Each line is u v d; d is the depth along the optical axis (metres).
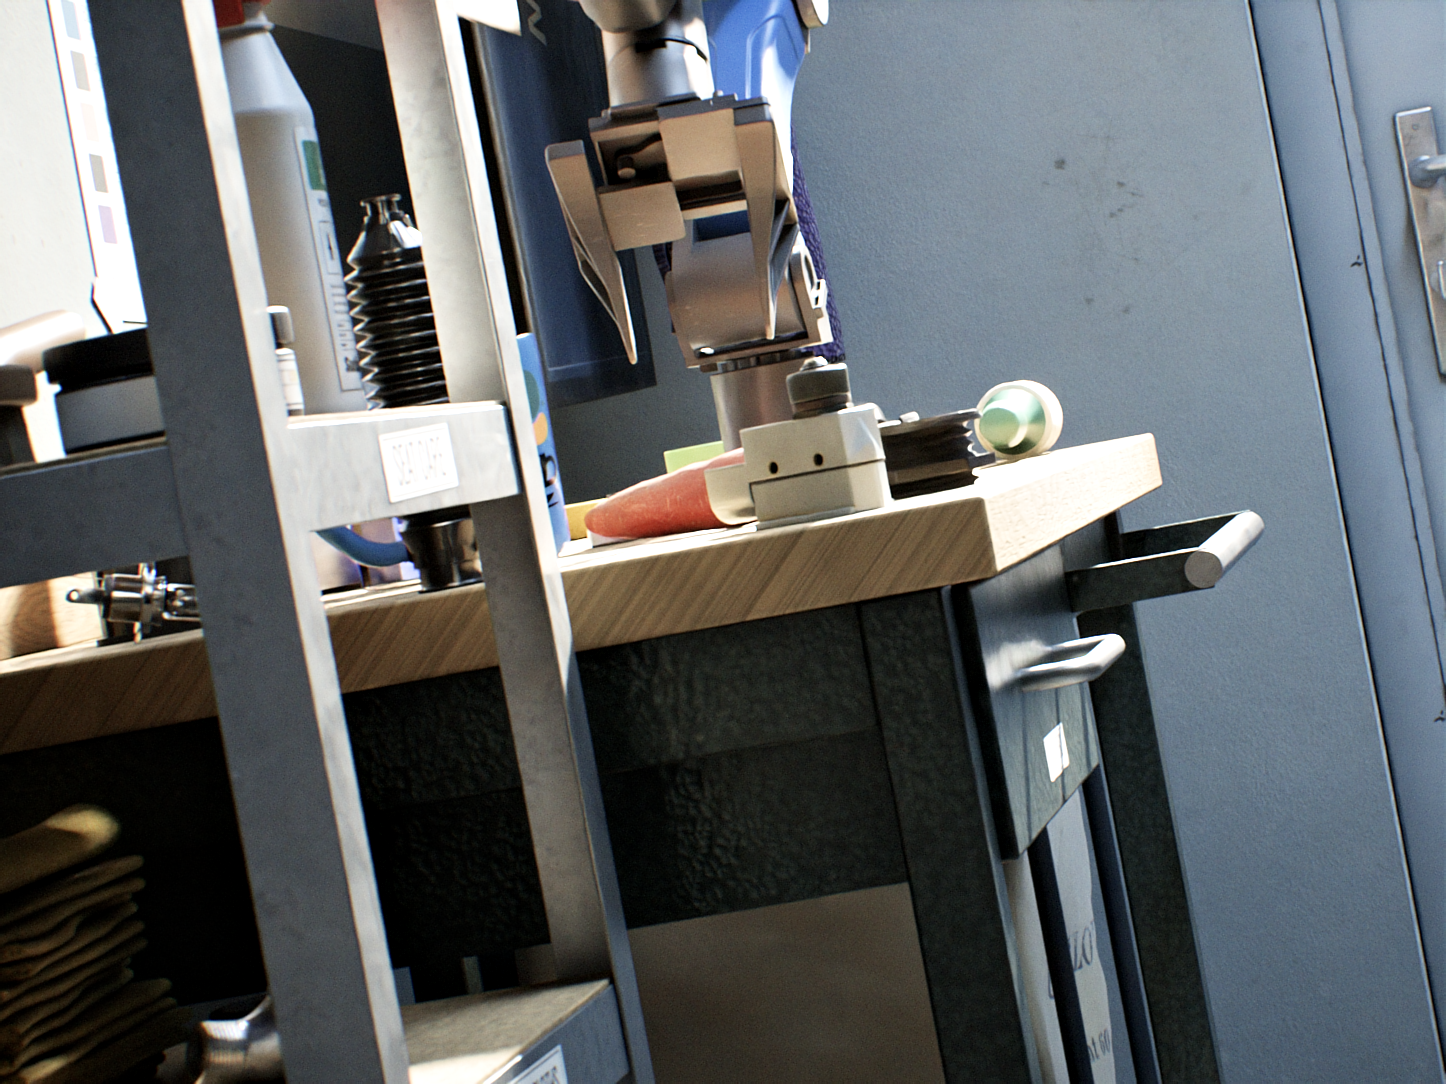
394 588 2.283
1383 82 3.639
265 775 1.478
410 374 1.957
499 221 3.206
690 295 2.418
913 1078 3.087
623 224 2.298
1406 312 3.644
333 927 1.477
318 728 1.476
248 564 1.477
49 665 1.965
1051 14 3.559
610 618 1.930
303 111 1.786
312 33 3.274
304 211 1.775
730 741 1.954
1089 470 2.420
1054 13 3.558
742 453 2.179
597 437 3.619
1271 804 3.558
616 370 3.333
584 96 3.410
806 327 2.437
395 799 1.975
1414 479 3.634
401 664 1.943
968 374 3.578
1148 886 2.870
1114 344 3.562
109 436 1.591
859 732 1.981
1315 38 3.631
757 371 2.434
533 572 1.891
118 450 1.485
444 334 1.893
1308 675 3.551
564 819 1.893
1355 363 3.637
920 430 2.144
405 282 1.956
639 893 1.996
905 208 3.580
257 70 1.780
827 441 1.987
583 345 3.207
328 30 3.323
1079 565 2.643
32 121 2.583
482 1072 1.631
